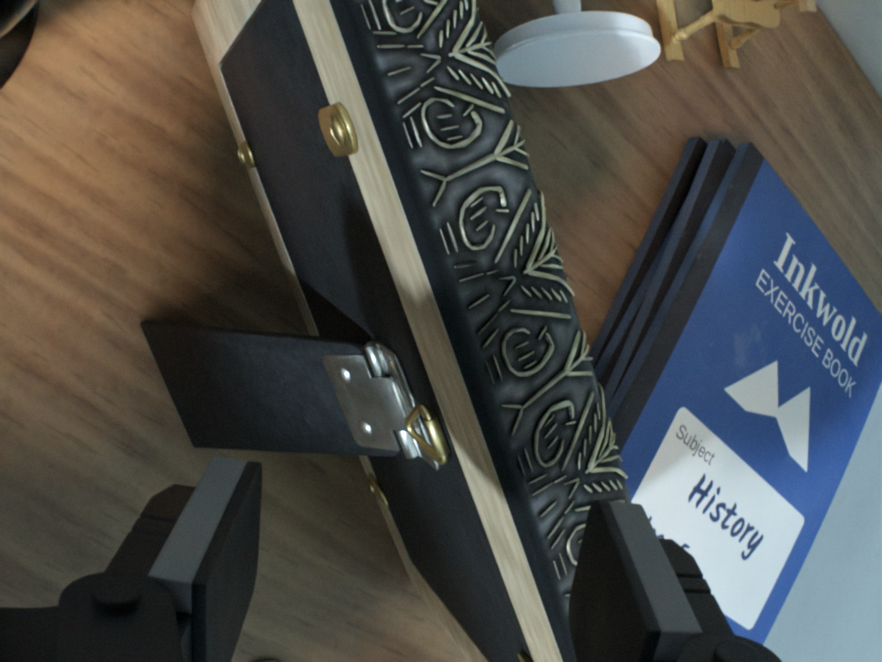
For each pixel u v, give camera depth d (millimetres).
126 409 277
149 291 278
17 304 256
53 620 85
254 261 295
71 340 266
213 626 97
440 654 347
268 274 298
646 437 355
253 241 294
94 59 260
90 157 264
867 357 436
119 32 264
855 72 460
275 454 305
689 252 366
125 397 277
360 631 328
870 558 536
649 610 97
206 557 96
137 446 280
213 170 285
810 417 413
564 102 354
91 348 270
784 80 426
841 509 576
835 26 465
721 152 374
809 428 413
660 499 363
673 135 387
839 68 451
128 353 276
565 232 360
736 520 390
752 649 86
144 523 108
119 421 276
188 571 92
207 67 280
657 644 93
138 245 275
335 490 318
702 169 374
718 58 399
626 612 102
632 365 354
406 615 337
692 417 368
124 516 279
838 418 426
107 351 272
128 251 273
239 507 109
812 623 544
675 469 365
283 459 307
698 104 394
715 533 383
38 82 252
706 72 395
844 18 454
